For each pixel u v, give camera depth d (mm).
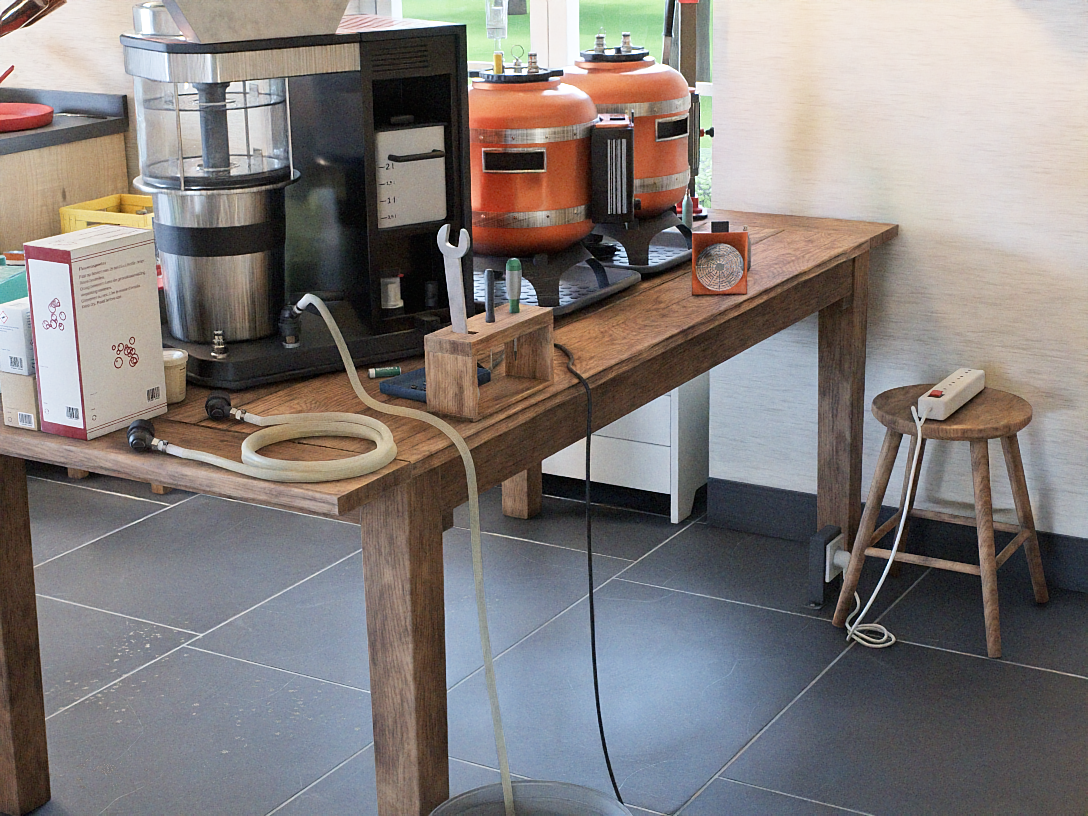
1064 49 3744
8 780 3115
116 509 4624
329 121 2903
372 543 2575
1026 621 3856
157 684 3631
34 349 2587
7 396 2640
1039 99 3794
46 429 2615
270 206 2858
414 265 3016
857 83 3983
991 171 3883
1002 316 3951
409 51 2852
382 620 2602
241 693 3585
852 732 3382
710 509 4425
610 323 3178
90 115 5043
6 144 4694
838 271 3824
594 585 4087
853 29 3957
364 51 2793
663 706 3499
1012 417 3677
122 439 2582
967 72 3856
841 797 3150
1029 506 3869
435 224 2936
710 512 4427
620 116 3268
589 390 2833
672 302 3320
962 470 4086
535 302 3325
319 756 3327
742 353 4289
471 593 4054
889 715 3446
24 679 3088
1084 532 3980
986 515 3659
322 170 2950
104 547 4367
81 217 4666
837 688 3562
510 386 2778
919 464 3952
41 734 3142
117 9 4985
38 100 5188
